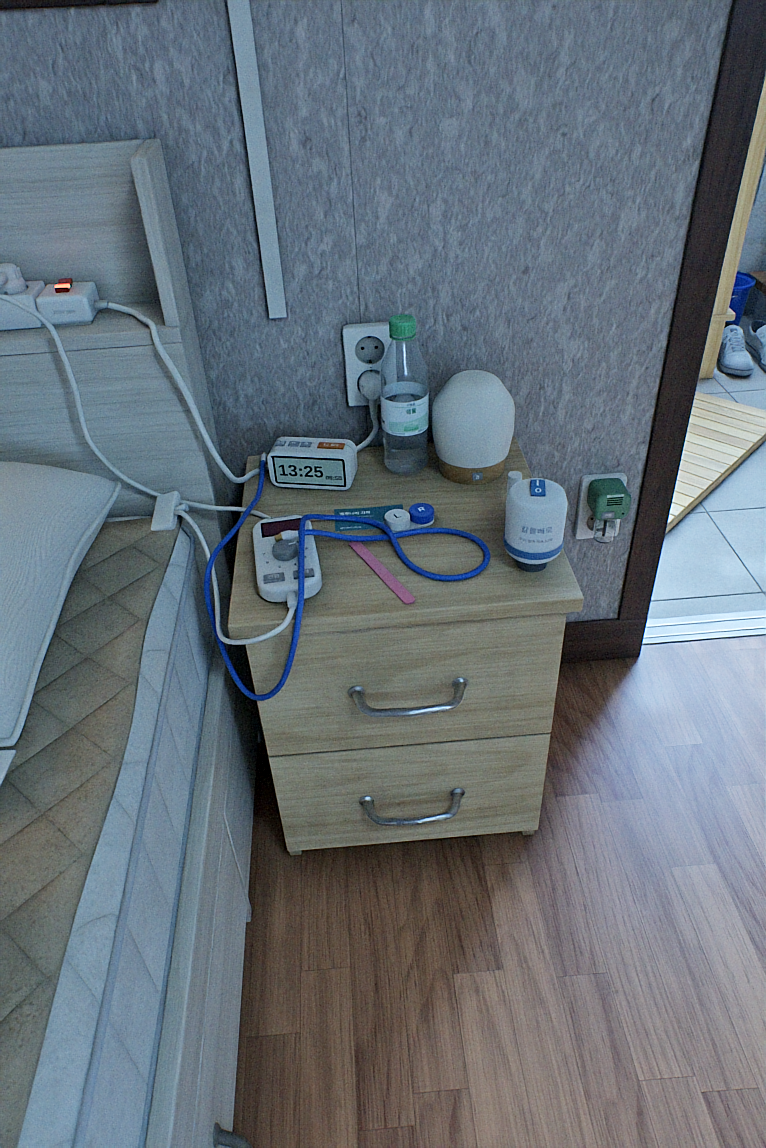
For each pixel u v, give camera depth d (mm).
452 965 1083
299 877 1197
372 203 1004
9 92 907
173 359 978
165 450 1053
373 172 982
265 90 921
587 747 1362
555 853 1208
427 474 1122
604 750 1355
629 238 1051
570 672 1502
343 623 900
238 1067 997
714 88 952
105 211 969
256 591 936
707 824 1234
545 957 1086
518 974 1070
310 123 945
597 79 937
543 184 1003
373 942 1114
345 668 960
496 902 1151
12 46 882
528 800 1147
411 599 907
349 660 953
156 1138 661
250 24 873
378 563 963
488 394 1025
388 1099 962
